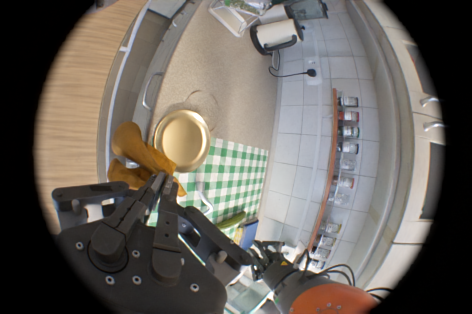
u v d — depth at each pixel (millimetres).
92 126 212
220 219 490
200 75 360
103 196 52
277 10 450
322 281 126
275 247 268
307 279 137
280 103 719
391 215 179
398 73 151
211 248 69
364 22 217
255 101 580
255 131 602
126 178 126
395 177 198
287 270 190
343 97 445
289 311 100
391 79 200
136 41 717
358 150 410
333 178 470
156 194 92
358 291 68
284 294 135
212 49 372
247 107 542
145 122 415
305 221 561
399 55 121
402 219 122
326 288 105
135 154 157
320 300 88
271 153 718
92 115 208
